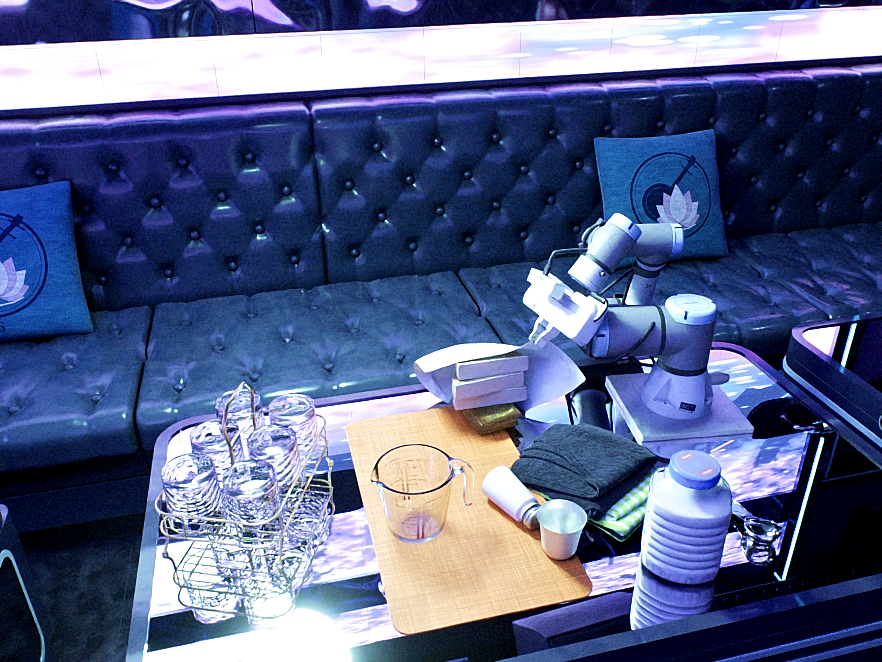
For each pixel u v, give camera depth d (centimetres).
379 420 140.8
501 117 236.4
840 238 265.6
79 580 186.6
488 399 136.5
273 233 232.9
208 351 202.3
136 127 213.1
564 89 243.1
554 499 119.5
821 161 269.9
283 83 230.6
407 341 204.8
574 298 132.8
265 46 224.6
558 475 121.1
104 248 222.2
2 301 201.0
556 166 246.3
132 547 196.3
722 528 99.5
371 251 242.5
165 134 214.7
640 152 240.8
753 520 114.2
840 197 277.6
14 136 206.8
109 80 218.7
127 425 175.7
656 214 240.2
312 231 235.7
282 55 226.9
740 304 220.3
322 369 192.7
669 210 241.0
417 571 107.6
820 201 277.6
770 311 215.6
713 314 130.9
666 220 241.1
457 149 236.4
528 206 249.2
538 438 130.7
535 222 252.9
